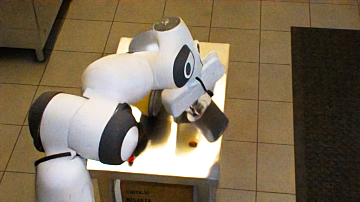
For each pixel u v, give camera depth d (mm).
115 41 3671
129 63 1237
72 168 1136
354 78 3399
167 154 1873
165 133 1934
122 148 1131
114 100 1181
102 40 3679
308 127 3148
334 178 2915
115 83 1184
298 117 3202
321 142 3078
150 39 2182
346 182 2898
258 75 3441
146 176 1831
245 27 3746
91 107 1154
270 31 3715
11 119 3231
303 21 3778
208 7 3895
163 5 3918
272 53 3572
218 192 2877
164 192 2032
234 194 2868
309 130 3136
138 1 3952
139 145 1901
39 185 1142
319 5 3890
